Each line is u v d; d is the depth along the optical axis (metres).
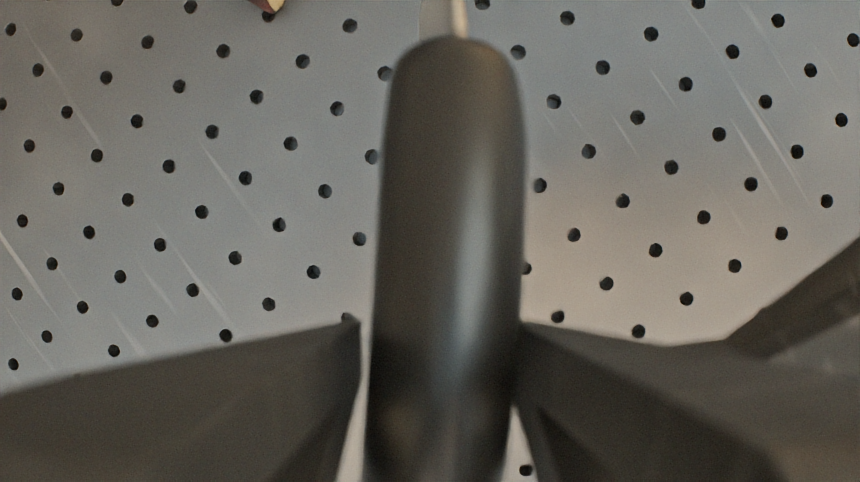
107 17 0.324
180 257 0.339
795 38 0.294
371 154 0.334
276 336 0.094
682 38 0.300
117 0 0.329
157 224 0.338
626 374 0.068
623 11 0.301
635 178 0.312
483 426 0.091
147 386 0.062
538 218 0.319
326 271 0.333
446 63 0.099
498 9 0.306
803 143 0.301
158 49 0.325
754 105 0.301
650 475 0.061
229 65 0.322
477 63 0.099
